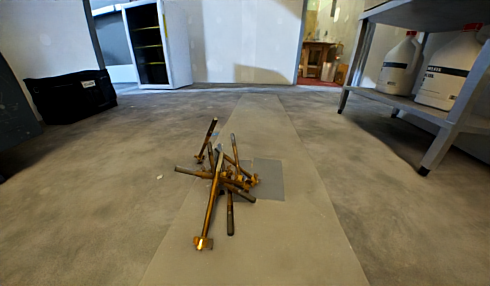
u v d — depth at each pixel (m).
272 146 0.543
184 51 1.671
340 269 0.208
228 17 1.801
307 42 3.092
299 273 0.206
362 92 0.696
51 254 0.193
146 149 0.504
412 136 0.663
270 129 0.680
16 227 0.218
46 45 0.736
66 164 0.408
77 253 0.204
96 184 0.347
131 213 0.285
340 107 0.912
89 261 0.198
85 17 0.947
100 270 0.190
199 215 0.291
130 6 1.228
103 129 0.647
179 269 0.207
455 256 0.198
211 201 0.258
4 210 0.244
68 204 0.285
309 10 4.095
